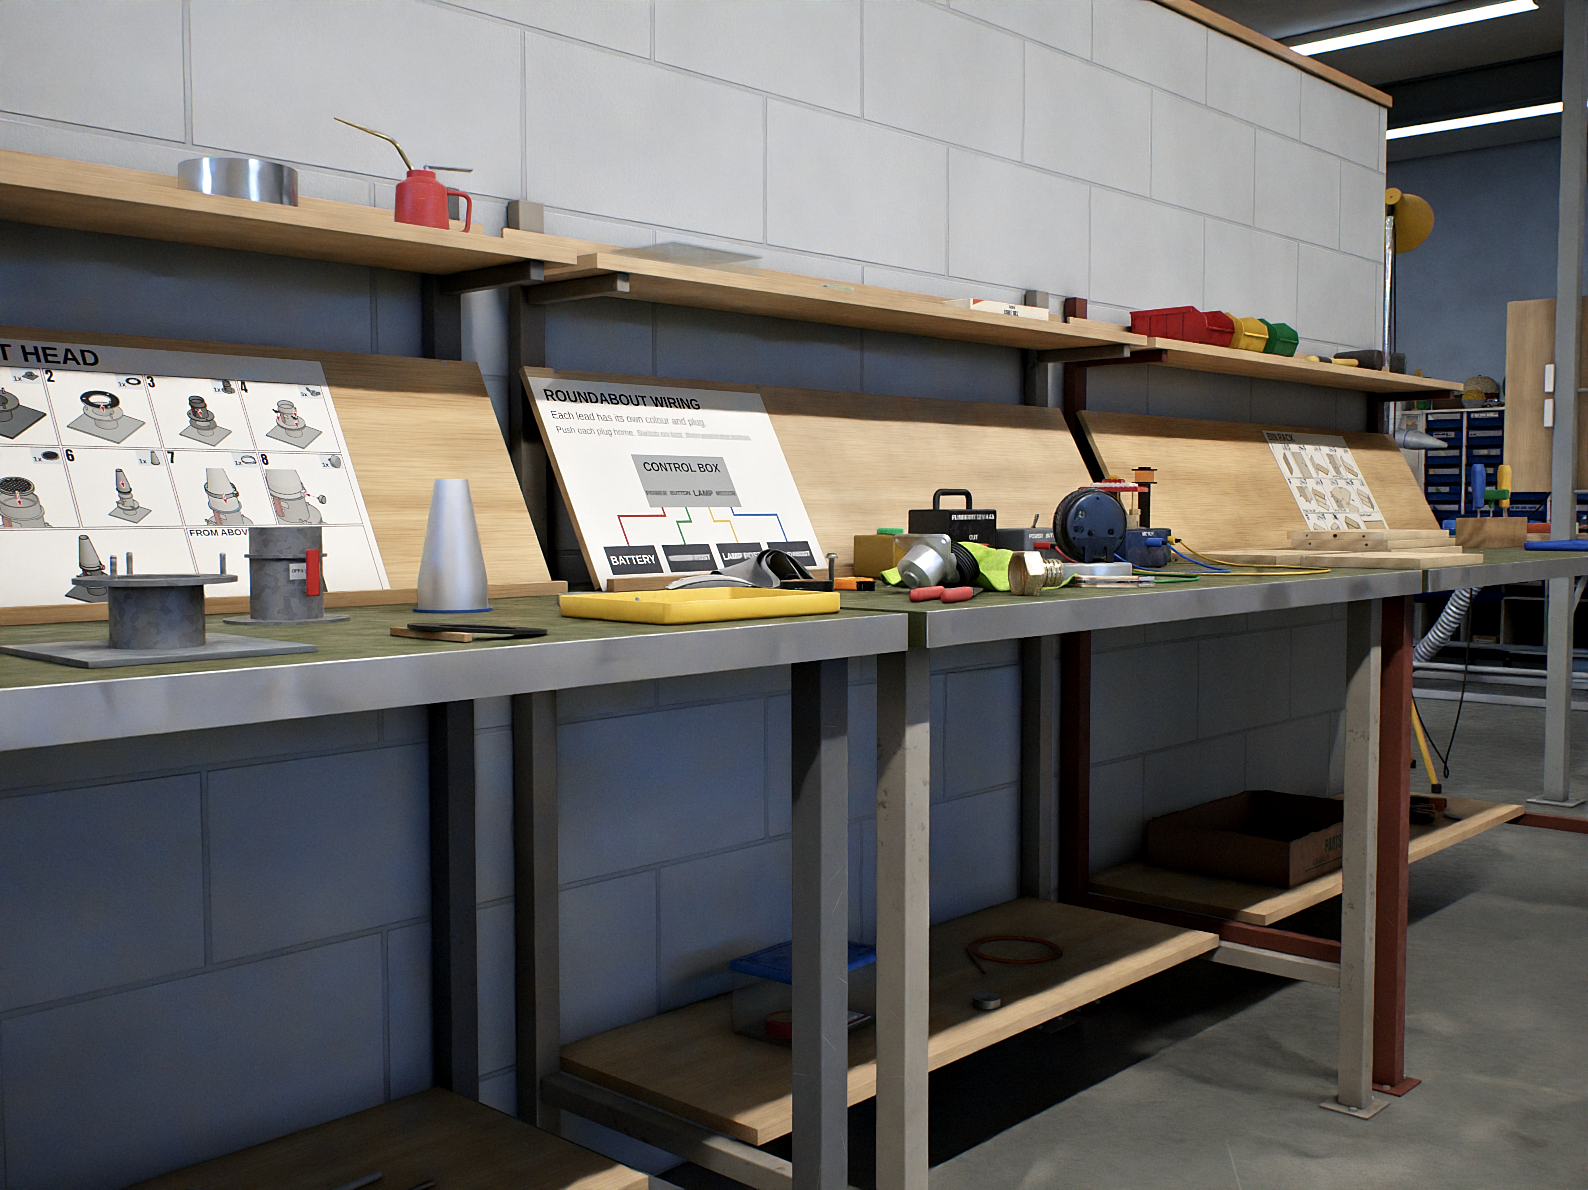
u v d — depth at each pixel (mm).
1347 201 3855
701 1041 2124
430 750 1944
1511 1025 2907
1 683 928
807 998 1529
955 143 2690
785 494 2215
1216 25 3321
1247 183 3471
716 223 2280
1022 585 1816
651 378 2134
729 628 1334
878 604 1644
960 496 2517
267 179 1568
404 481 1764
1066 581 1964
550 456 1949
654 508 2020
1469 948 3409
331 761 1851
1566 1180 2242
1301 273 3684
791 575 1849
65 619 1406
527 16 2018
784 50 2370
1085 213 2996
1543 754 6035
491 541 1811
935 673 2706
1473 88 8129
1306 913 3702
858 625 1458
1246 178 3466
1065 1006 2302
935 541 1810
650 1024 2194
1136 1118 2470
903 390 2612
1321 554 2802
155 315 1675
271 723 1793
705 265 2219
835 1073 1536
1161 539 2516
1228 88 3390
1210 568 2466
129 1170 1691
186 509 1561
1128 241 3114
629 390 2091
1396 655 2553
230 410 1649
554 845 2047
